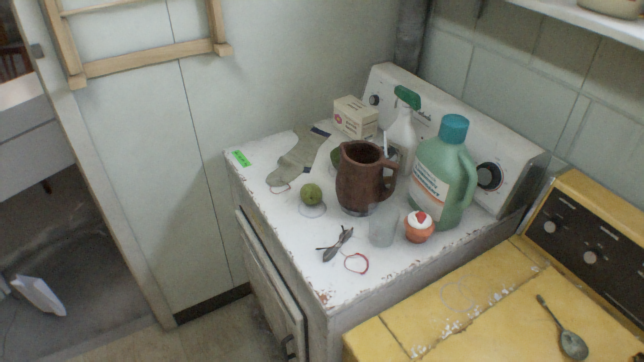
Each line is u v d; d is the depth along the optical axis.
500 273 0.851
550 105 1.010
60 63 0.885
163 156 1.195
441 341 0.708
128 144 1.111
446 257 0.932
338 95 1.432
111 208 1.184
